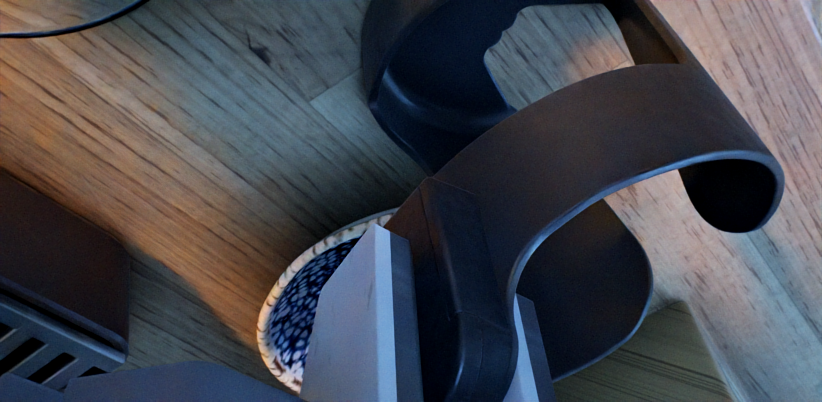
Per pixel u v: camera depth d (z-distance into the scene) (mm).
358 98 303
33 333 273
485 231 184
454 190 188
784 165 362
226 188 319
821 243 400
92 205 314
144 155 304
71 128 291
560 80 313
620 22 291
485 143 199
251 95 295
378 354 147
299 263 315
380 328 152
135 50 276
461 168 200
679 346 398
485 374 162
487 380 162
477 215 187
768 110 340
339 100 302
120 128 295
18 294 267
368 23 271
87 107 287
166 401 106
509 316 170
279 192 325
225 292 355
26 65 273
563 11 294
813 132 352
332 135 312
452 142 307
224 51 282
